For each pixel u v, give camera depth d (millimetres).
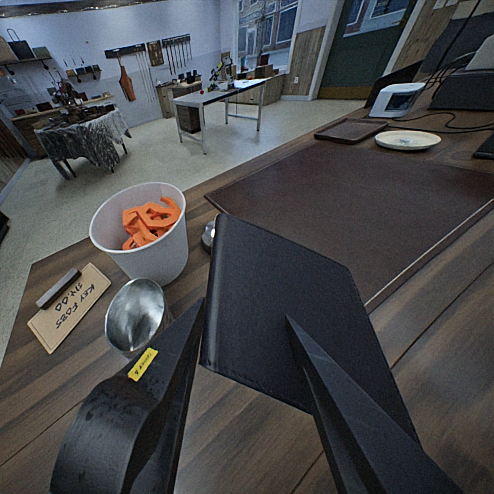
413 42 2561
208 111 4905
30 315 359
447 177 427
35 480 217
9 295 1461
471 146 500
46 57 3656
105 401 56
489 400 204
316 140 670
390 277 292
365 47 3022
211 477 194
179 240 310
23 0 3425
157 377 67
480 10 1334
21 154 3917
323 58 3406
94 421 52
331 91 3568
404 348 237
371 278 294
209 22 4903
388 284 285
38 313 331
